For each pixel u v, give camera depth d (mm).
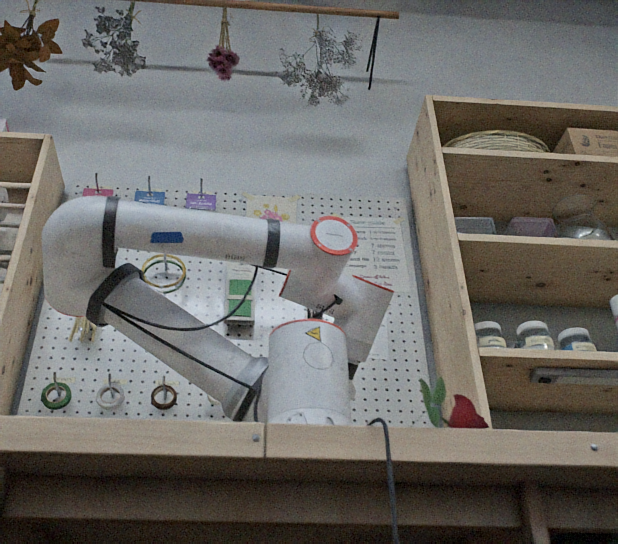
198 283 1733
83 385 1552
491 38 2472
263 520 834
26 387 1539
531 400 1580
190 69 2248
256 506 843
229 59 1922
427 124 1830
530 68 2391
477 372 1393
